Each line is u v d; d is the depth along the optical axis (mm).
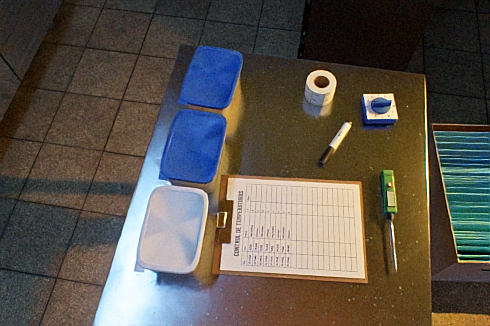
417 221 922
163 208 851
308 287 860
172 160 900
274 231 909
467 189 1610
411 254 889
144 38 2314
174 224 836
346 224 915
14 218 1846
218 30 2336
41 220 1841
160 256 807
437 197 1627
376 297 850
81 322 1649
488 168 1632
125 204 1872
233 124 1038
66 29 2346
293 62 1125
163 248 814
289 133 1025
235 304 846
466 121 2056
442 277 1652
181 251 811
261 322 830
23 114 2092
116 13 2399
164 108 1061
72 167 1957
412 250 893
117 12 2402
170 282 866
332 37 1695
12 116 2087
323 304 844
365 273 869
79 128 2053
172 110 1058
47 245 1790
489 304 1670
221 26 2349
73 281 1723
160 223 837
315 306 843
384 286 860
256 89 1085
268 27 2343
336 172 977
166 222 838
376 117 1015
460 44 2277
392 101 1036
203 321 832
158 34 2325
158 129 1033
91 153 1990
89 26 2355
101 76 2196
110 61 2241
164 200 859
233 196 947
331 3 1558
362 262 877
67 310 1670
